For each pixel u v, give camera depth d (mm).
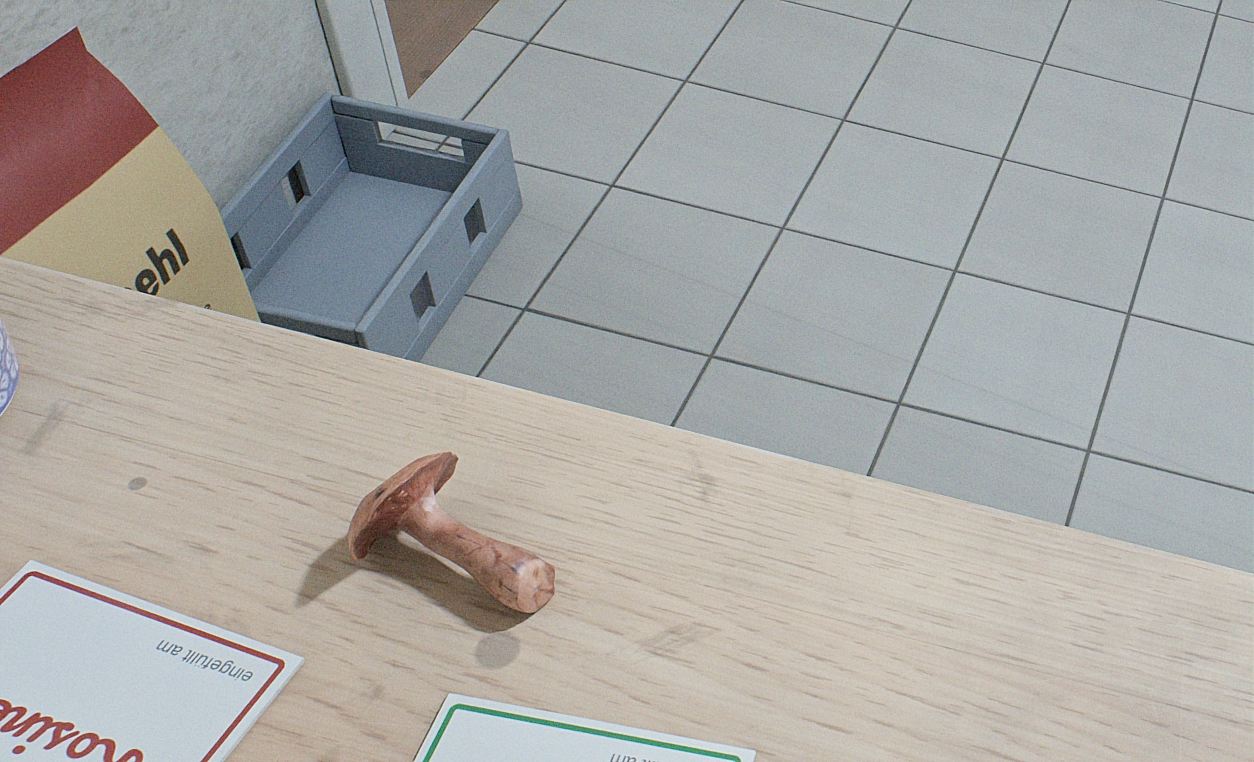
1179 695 453
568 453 481
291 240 1607
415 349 1521
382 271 1600
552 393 1539
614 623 442
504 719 415
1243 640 470
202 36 1433
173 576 432
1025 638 459
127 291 500
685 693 430
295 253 1600
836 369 1617
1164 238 1836
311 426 474
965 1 2113
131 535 439
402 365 495
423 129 1633
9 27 1211
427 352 1552
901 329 1670
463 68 1861
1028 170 1885
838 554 470
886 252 1751
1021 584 472
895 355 1643
